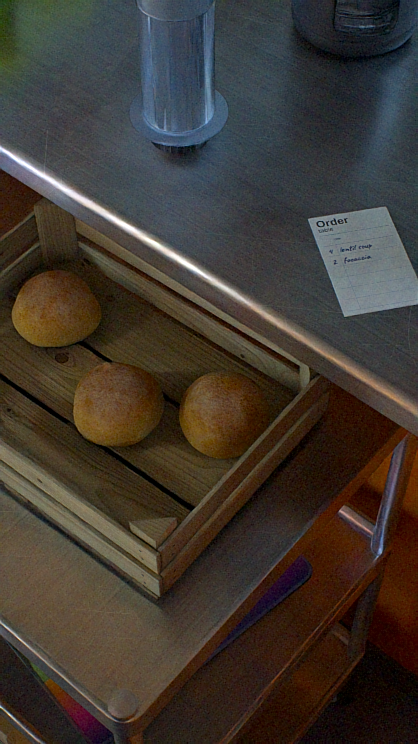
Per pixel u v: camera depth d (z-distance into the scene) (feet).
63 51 3.895
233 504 3.340
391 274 3.259
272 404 3.644
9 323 3.856
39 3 4.062
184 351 3.777
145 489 3.455
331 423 3.645
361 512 4.599
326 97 3.738
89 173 3.527
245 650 4.321
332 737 5.701
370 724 5.739
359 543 4.595
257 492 3.492
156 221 3.399
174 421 3.607
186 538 3.152
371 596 4.866
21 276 3.946
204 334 3.804
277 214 3.413
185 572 3.329
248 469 3.286
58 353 3.776
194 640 3.200
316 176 3.512
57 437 3.573
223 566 3.340
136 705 2.987
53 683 4.233
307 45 3.905
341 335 3.129
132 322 3.855
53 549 3.378
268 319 3.189
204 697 4.211
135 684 3.124
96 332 3.829
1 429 3.593
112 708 2.982
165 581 3.195
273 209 3.426
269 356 3.632
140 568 3.180
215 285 3.266
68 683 3.064
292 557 3.360
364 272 3.265
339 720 5.753
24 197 4.280
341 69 3.825
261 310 3.197
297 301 3.205
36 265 3.987
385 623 5.491
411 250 3.320
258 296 3.217
